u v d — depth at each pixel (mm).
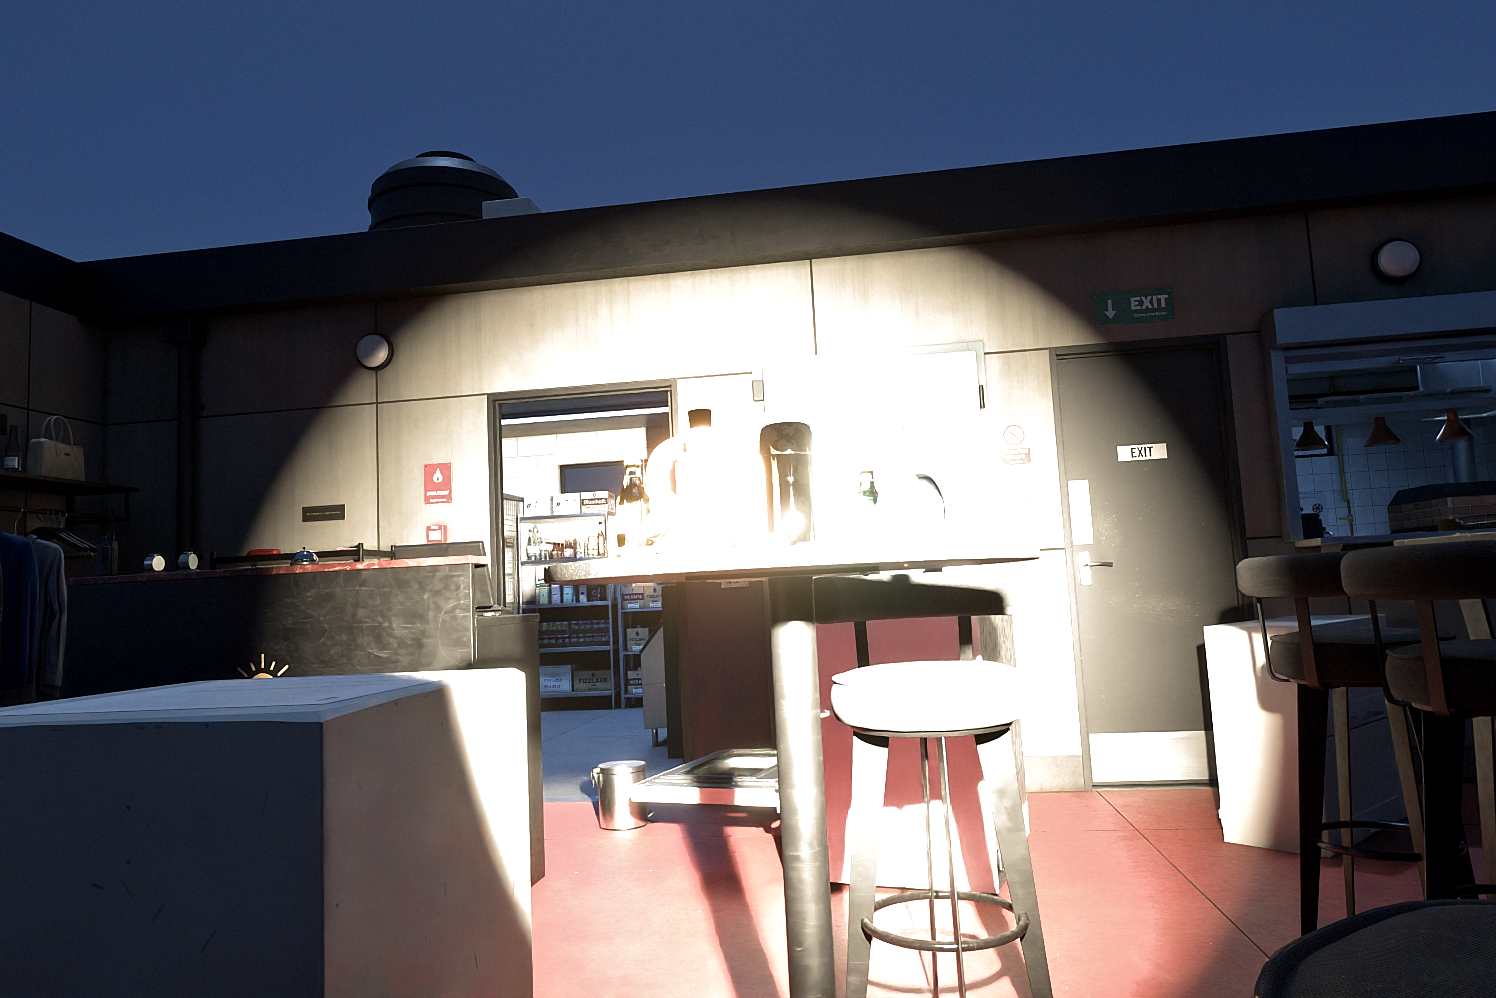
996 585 2165
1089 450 4655
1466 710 1856
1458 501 7410
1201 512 4558
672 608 5998
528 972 1396
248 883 927
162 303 5131
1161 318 4585
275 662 3099
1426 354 4340
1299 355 4415
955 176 4595
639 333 4946
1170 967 2405
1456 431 4559
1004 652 3479
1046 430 4616
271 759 936
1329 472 8467
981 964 2483
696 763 3749
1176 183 4448
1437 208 4461
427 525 5012
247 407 5218
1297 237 4536
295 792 929
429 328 5111
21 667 4104
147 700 1173
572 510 9021
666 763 5745
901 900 2179
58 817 961
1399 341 4361
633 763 4254
